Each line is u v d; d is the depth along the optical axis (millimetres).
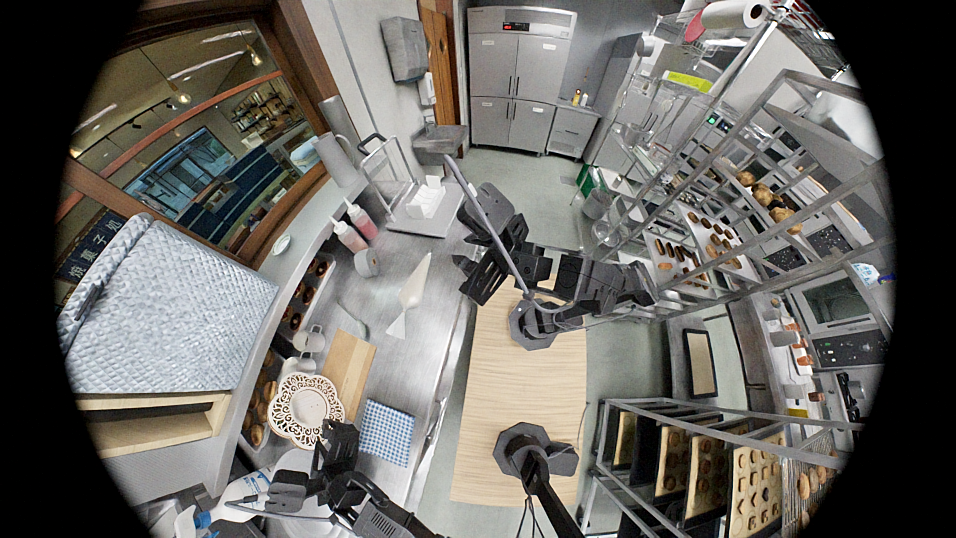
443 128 1268
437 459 766
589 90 1699
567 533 108
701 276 600
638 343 1073
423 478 584
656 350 1018
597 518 448
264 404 277
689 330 873
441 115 1492
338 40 326
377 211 672
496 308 654
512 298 672
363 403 334
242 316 231
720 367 795
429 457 654
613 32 945
